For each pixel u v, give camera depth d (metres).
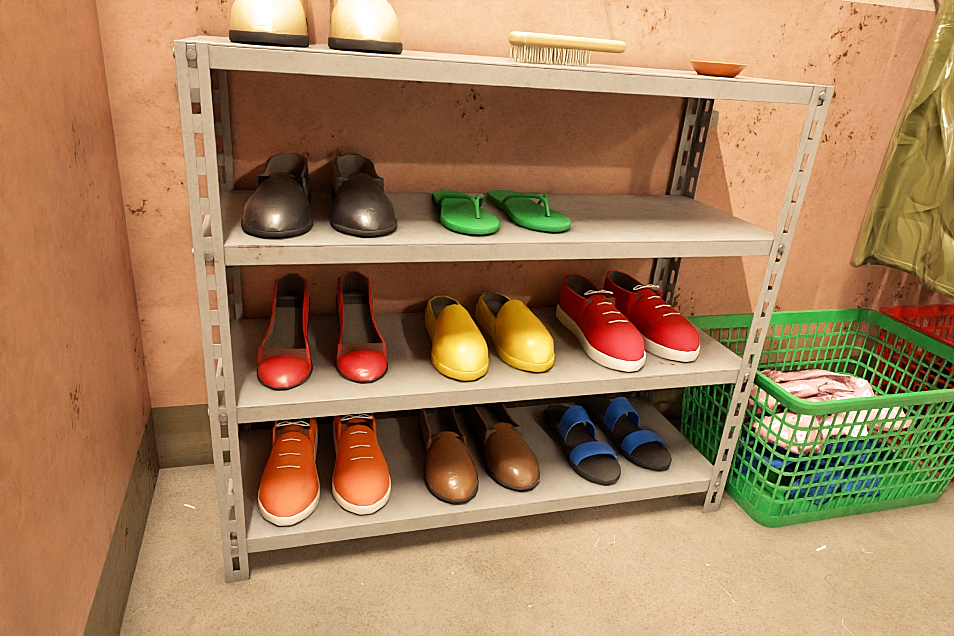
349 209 0.918
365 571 1.090
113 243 1.010
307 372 1.023
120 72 1.013
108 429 0.935
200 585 1.038
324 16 1.060
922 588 1.149
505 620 1.019
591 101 1.240
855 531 1.278
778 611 1.077
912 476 1.456
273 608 1.008
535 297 1.376
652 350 1.198
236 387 0.983
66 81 0.813
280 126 1.107
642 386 1.125
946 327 1.669
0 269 0.596
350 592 1.047
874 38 1.353
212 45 0.749
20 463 0.622
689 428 1.532
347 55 0.791
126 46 1.002
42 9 0.738
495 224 0.985
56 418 0.725
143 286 1.149
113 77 1.013
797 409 1.133
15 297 0.627
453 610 1.030
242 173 1.120
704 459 1.326
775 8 1.267
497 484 1.201
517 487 1.181
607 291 1.220
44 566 0.670
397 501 1.137
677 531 1.239
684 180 1.349
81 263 0.842
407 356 1.120
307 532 1.054
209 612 0.992
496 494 1.175
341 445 1.172
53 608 0.690
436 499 1.150
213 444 0.944
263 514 1.067
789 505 1.331
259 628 0.973
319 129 1.126
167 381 1.230
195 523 1.164
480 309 1.256
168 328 1.191
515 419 1.413
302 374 1.008
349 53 0.791
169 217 1.116
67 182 0.799
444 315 1.122
